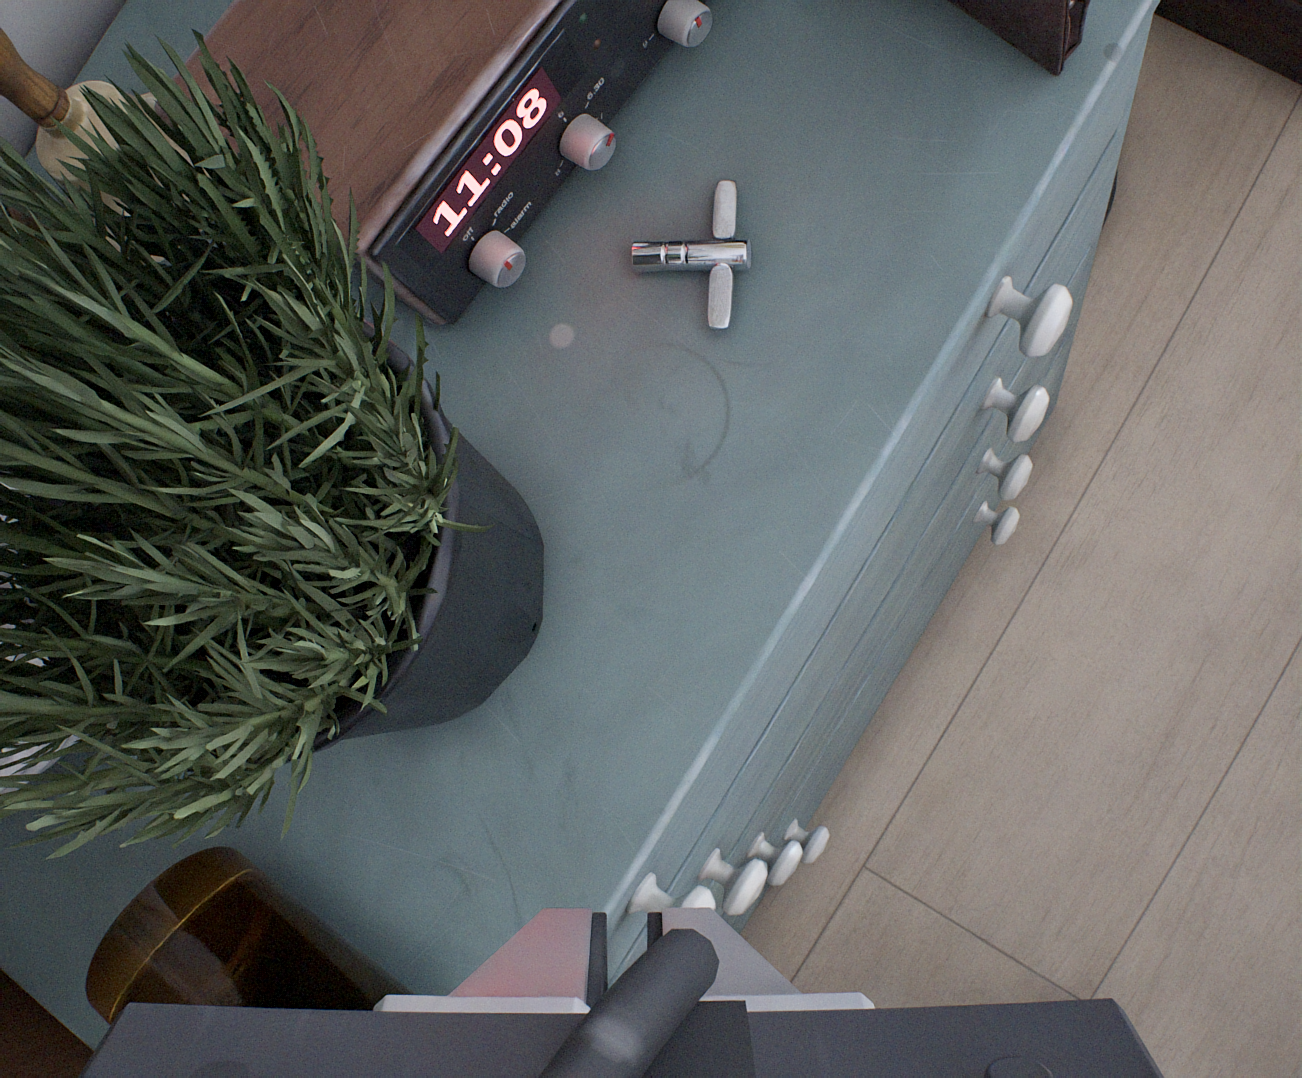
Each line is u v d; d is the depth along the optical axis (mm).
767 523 479
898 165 487
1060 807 1211
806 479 478
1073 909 1196
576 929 171
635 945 653
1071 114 476
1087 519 1242
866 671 937
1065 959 1191
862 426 476
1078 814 1207
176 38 565
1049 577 1242
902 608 927
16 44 554
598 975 162
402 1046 119
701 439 488
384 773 496
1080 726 1218
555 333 506
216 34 455
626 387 497
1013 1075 111
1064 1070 115
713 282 487
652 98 511
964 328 477
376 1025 122
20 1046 550
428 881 487
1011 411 712
